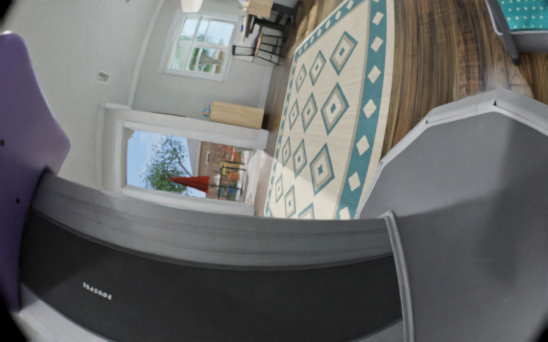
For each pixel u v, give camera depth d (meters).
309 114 1.420
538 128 0.068
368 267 0.236
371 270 0.234
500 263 0.094
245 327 0.149
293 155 1.638
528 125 0.083
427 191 0.243
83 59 1.319
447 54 0.375
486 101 0.150
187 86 3.326
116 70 2.233
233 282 0.177
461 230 0.169
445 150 0.219
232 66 3.482
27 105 0.074
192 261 0.175
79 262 0.109
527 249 0.061
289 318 0.168
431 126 0.248
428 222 0.228
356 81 0.866
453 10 0.304
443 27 0.365
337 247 0.243
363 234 0.268
